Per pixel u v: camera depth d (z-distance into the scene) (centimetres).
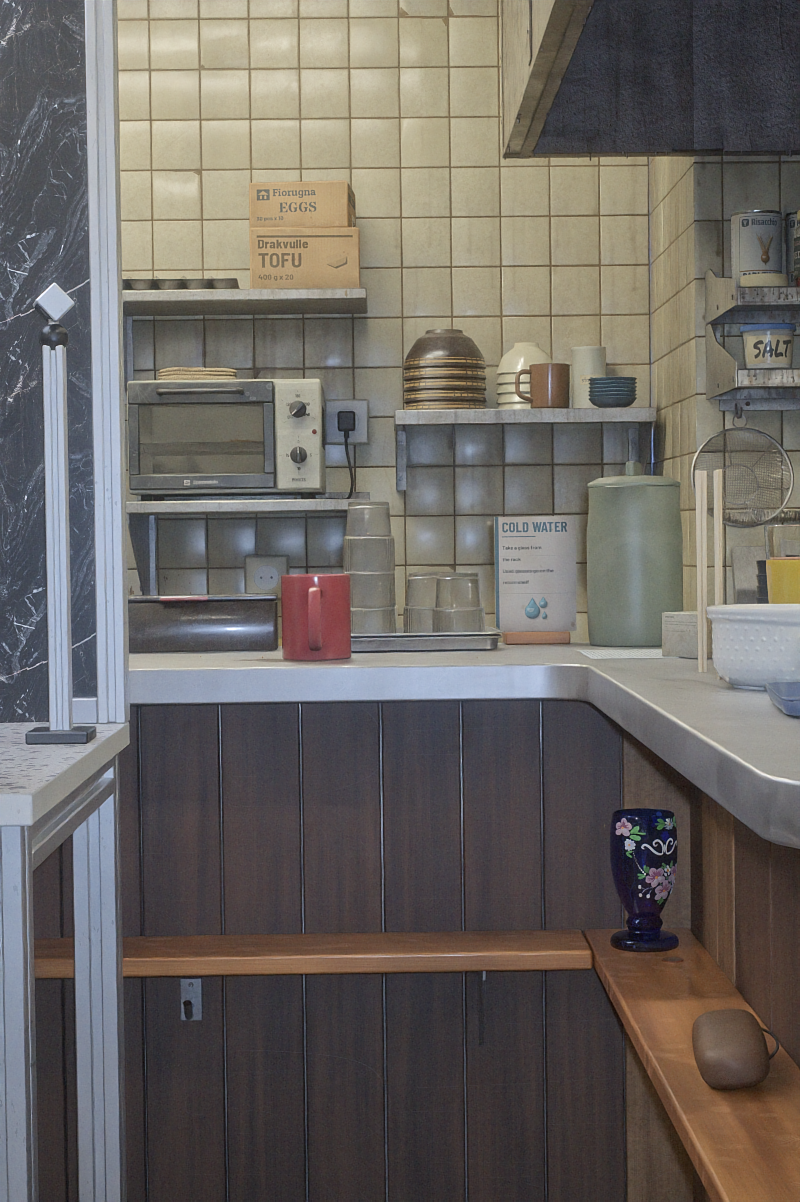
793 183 353.3
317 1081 238.5
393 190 410.1
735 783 129.3
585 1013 238.9
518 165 410.3
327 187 388.9
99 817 213.7
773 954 188.1
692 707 165.9
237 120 409.2
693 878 235.7
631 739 237.8
